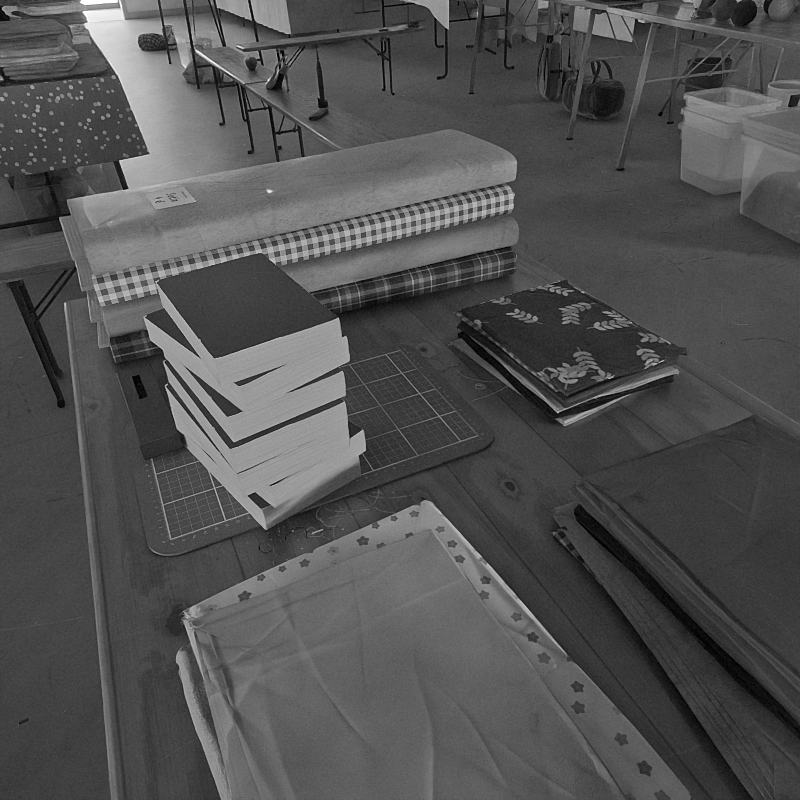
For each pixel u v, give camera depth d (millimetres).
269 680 444
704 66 4720
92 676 1379
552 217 3299
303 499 643
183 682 476
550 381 729
